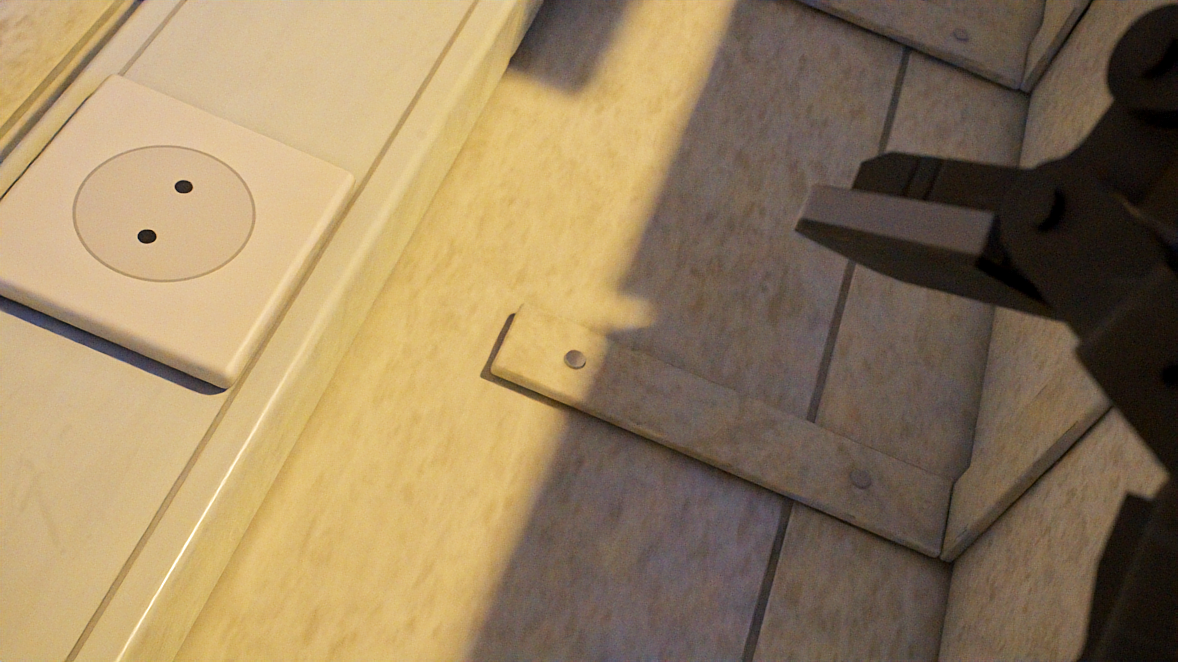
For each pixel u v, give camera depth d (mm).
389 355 435
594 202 495
